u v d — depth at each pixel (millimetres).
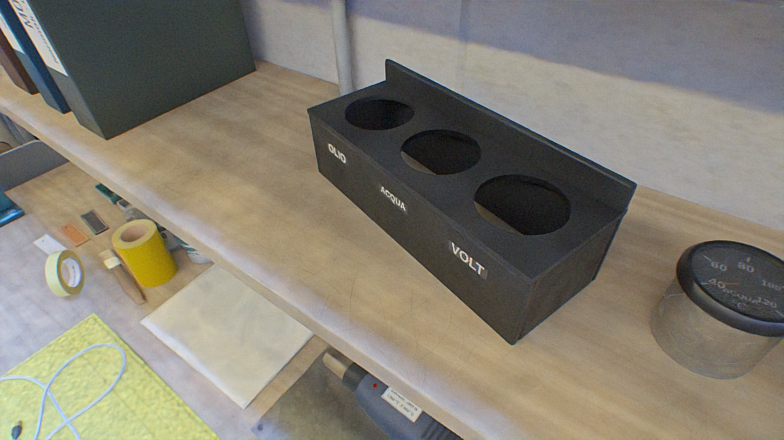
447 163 347
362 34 442
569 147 373
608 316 260
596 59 321
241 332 796
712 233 306
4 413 702
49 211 1078
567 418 218
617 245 301
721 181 316
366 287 283
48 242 993
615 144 348
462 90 408
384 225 314
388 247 308
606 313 262
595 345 246
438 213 248
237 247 314
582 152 369
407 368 240
